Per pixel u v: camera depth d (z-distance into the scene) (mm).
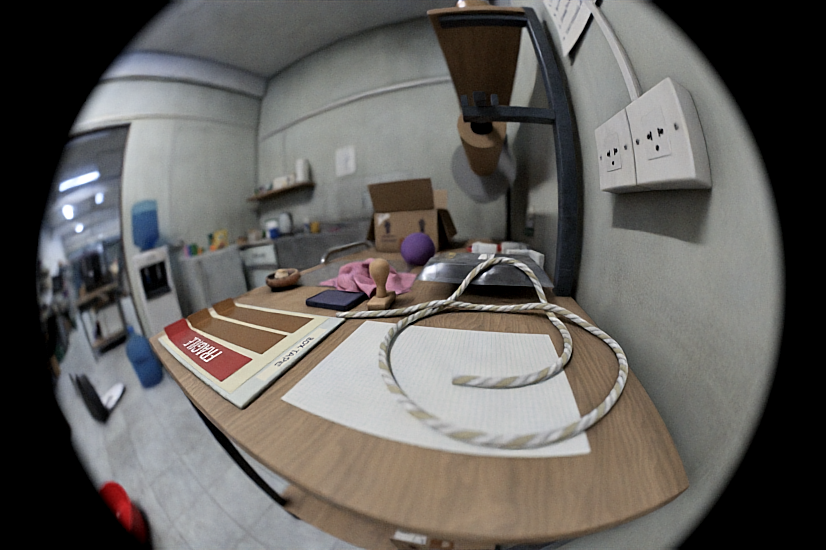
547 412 136
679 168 66
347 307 350
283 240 1508
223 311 337
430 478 101
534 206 701
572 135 268
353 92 1539
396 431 137
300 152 1864
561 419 126
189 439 635
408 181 767
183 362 180
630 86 90
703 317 69
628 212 181
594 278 287
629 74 80
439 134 1493
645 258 156
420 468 109
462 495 88
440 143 1514
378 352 225
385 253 898
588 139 244
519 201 1008
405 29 1184
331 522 400
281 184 1889
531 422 131
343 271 494
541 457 101
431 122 1476
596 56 121
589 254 305
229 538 259
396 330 270
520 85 582
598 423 111
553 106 261
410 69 1348
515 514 70
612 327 222
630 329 180
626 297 195
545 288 408
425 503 85
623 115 113
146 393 779
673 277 111
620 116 118
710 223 57
